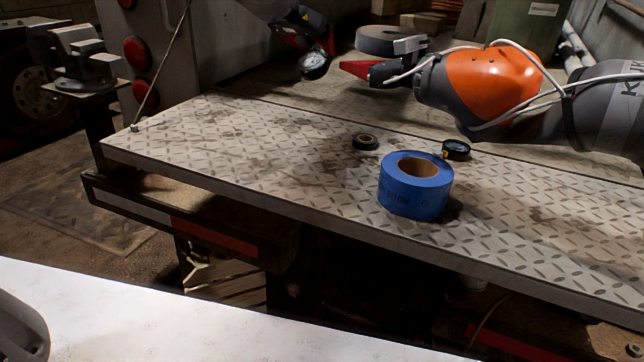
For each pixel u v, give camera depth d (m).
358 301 1.623
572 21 2.559
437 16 2.195
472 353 1.452
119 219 1.953
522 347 0.908
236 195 0.804
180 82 1.211
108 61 1.017
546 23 1.612
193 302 0.532
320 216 0.740
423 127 1.089
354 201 0.764
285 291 1.641
